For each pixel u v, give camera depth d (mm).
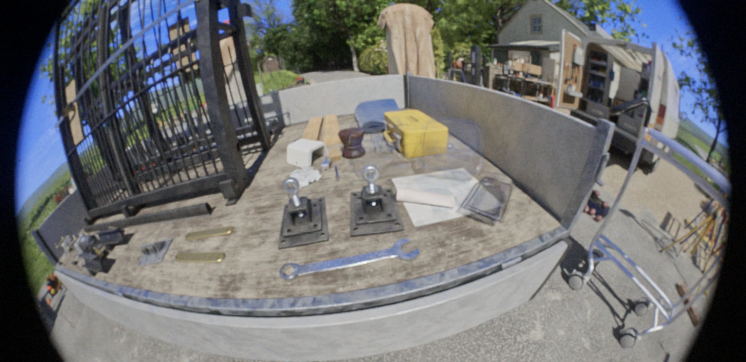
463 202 603
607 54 1533
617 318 451
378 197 552
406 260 446
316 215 586
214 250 492
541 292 794
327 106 1628
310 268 435
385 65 12569
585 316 573
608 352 344
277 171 895
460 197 625
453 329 487
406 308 360
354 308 383
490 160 814
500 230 486
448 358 647
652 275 473
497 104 687
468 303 397
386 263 448
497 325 723
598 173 316
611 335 403
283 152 1093
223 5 484
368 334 389
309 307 362
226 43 3256
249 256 478
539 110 491
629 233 850
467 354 643
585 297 659
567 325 585
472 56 2768
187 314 315
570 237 1039
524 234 458
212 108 579
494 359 590
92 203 601
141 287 330
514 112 607
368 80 1569
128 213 605
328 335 367
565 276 819
